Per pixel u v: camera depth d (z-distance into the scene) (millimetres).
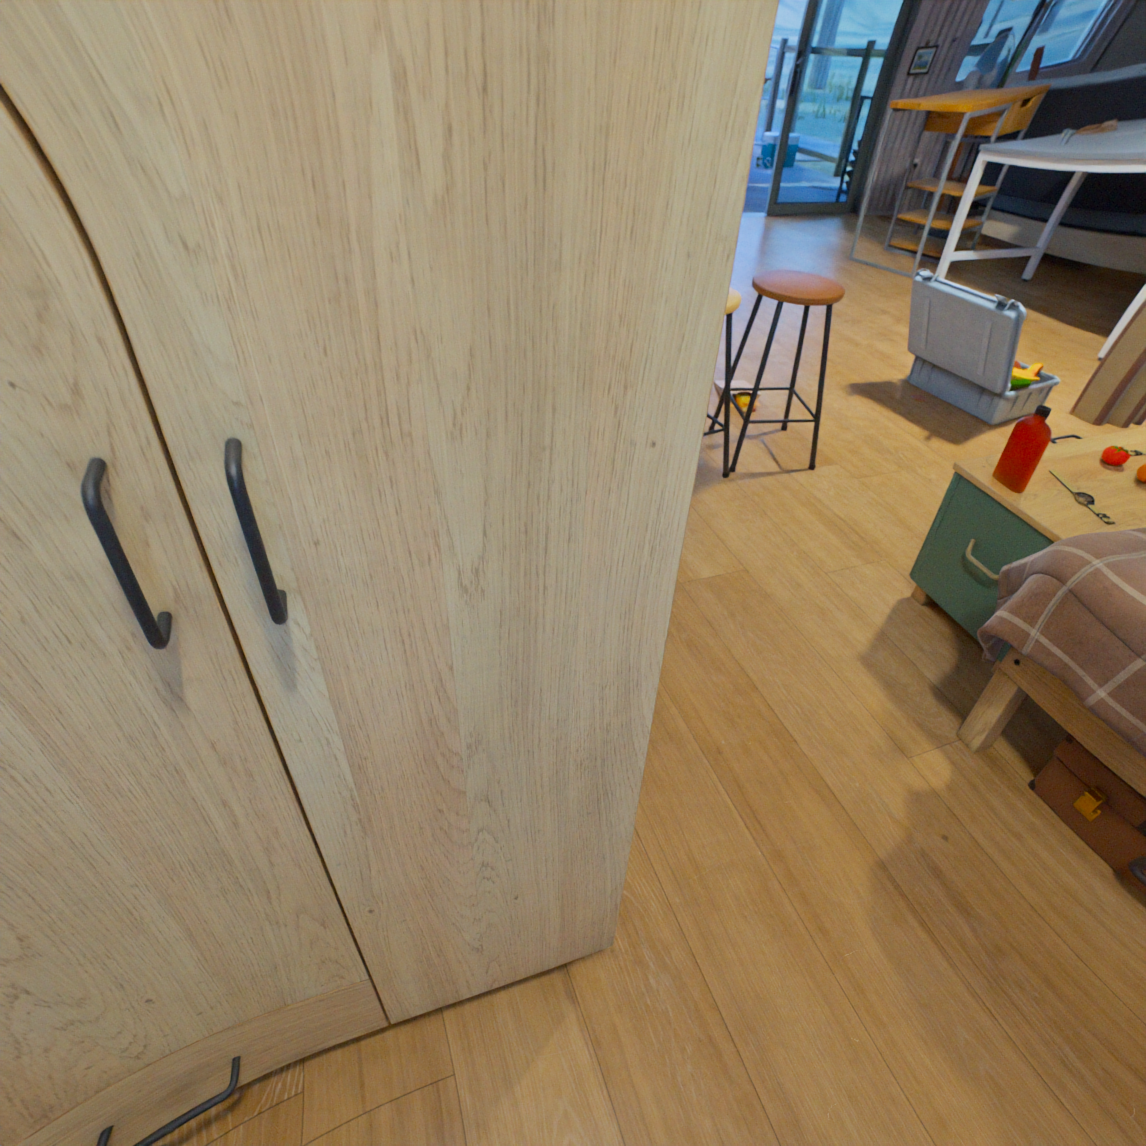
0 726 504
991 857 1420
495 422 491
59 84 316
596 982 1214
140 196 343
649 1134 1049
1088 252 4745
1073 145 3805
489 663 646
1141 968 1288
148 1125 975
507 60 360
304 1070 1095
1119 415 2619
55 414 390
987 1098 1120
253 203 361
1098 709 1241
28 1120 840
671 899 1335
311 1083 1083
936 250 5061
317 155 357
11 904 622
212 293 380
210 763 601
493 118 375
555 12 355
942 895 1354
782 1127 1065
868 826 1469
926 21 5386
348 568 525
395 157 371
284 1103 1066
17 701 496
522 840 867
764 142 7908
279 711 591
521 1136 1042
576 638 667
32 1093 813
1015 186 4929
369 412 455
